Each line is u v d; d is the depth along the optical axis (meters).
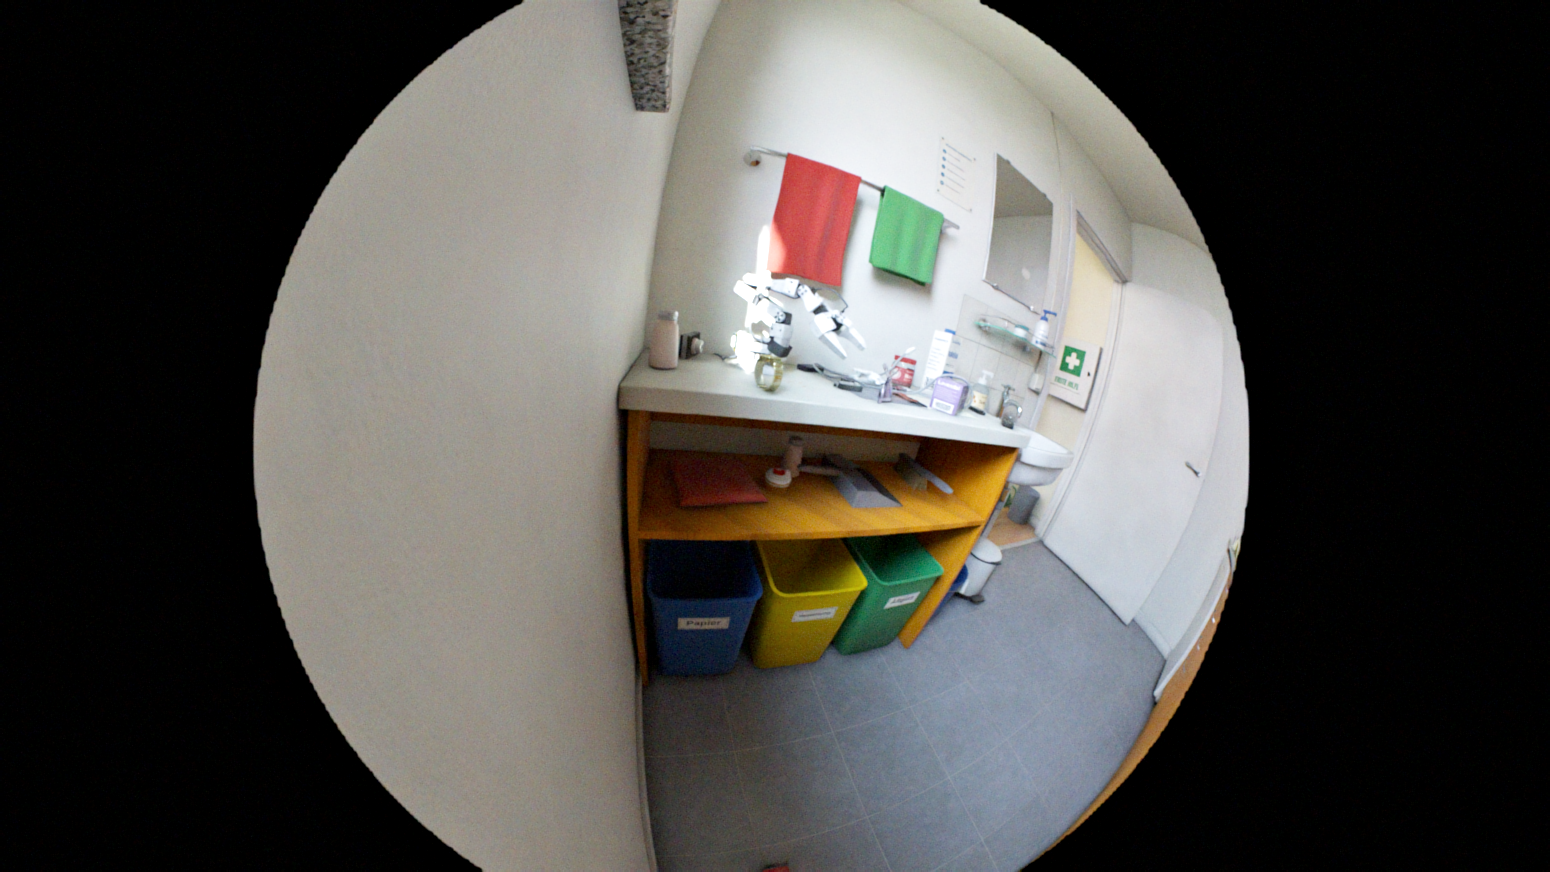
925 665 1.002
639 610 0.687
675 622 0.761
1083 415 1.711
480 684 0.086
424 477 0.073
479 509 0.109
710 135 0.630
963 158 0.735
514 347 0.132
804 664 0.996
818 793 0.580
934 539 1.035
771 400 0.526
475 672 0.085
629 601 0.748
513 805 0.066
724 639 0.830
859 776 0.625
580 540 0.288
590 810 0.162
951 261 0.897
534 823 0.072
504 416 0.130
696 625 0.778
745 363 0.710
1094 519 1.462
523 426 0.154
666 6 0.071
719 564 1.119
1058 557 1.713
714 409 0.513
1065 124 0.600
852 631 0.983
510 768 0.082
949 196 0.794
